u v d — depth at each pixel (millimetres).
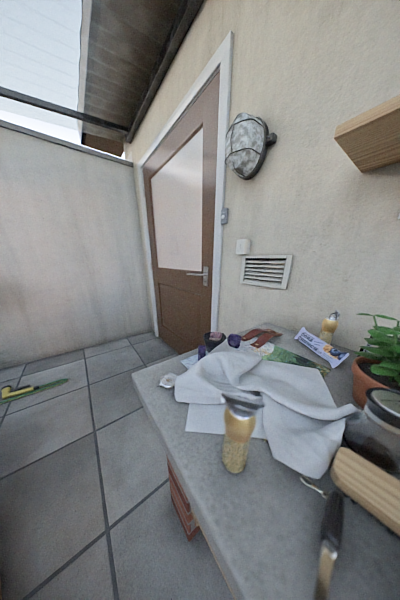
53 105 1016
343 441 238
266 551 148
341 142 290
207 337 466
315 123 441
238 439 175
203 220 872
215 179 751
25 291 1272
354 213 419
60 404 1004
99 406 991
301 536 156
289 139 494
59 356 1496
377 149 308
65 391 1102
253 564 142
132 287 1740
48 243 1267
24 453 751
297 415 271
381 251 396
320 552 144
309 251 515
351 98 382
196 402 294
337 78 393
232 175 674
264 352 460
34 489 634
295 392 312
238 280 768
